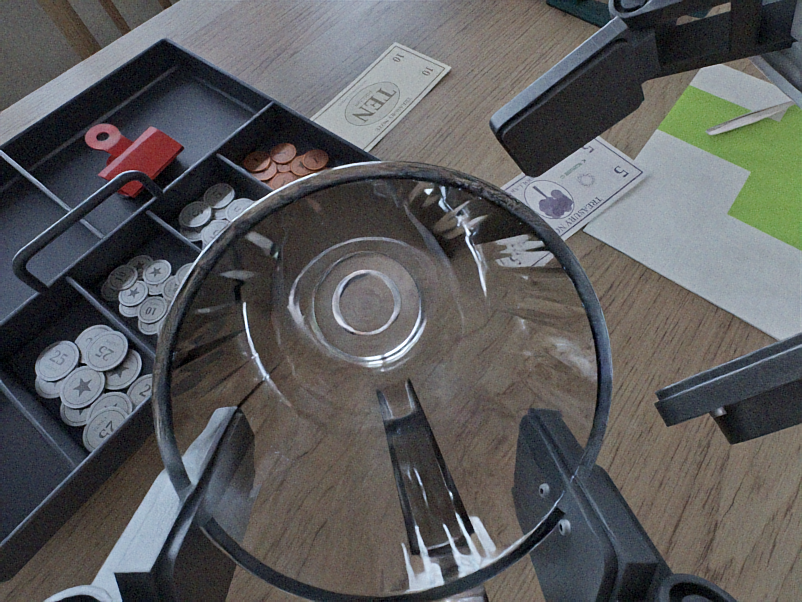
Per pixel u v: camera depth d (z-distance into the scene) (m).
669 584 0.065
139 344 0.233
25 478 0.224
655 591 0.069
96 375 0.244
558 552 0.084
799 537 0.235
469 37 0.429
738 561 0.231
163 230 0.280
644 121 0.372
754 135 0.360
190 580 0.070
